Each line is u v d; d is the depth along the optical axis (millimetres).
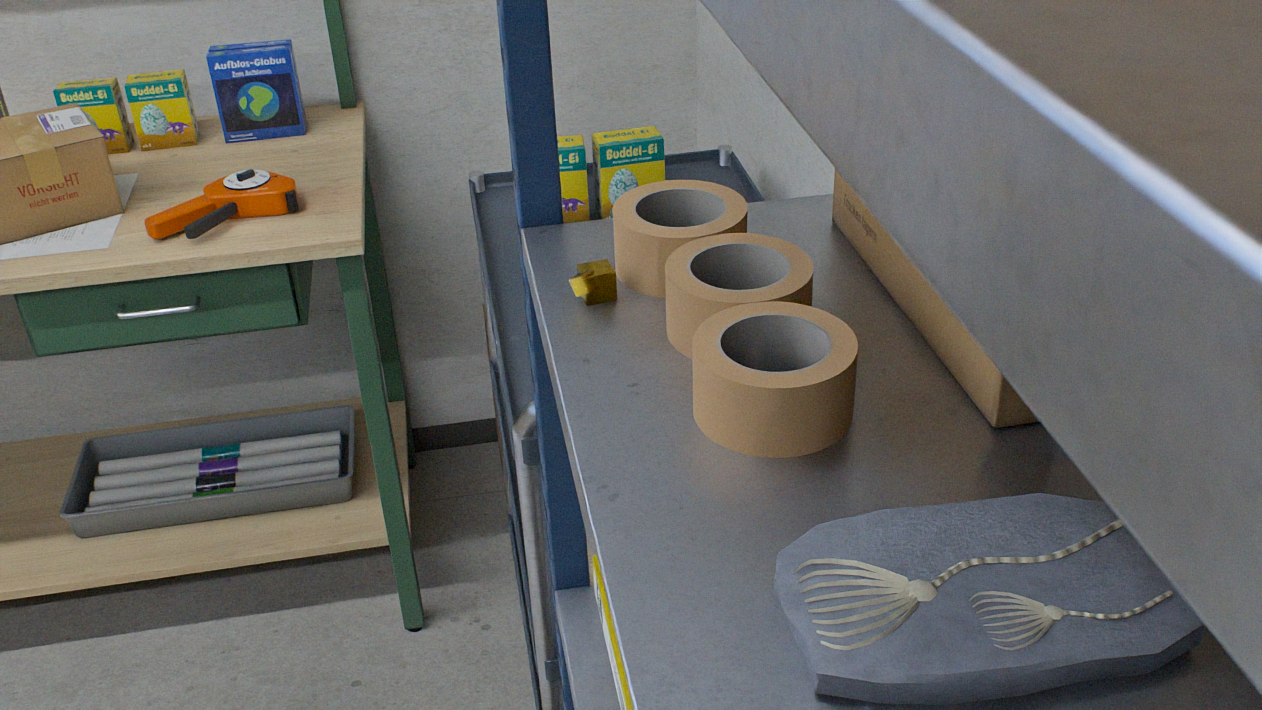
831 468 715
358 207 2063
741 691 574
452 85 2526
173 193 2140
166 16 2355
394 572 2374
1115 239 104
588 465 726
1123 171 101
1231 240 89
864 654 564
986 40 127
